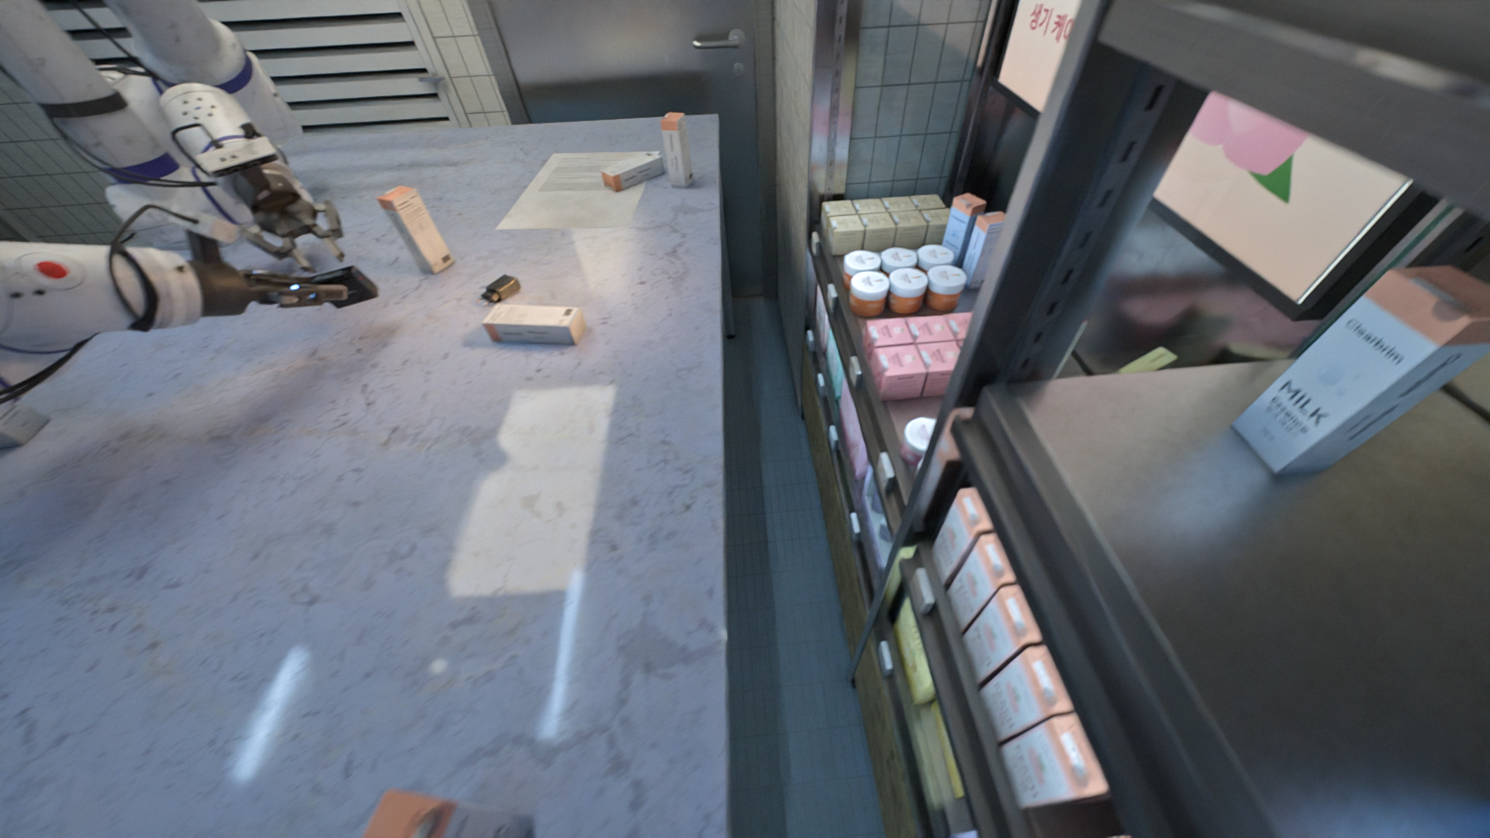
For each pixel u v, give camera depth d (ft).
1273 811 0.841
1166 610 1.065
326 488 2.160
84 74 2.424
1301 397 1.207
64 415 2.502
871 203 4.014
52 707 1.617
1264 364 1.547
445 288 3.158
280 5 4.777
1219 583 1.100
